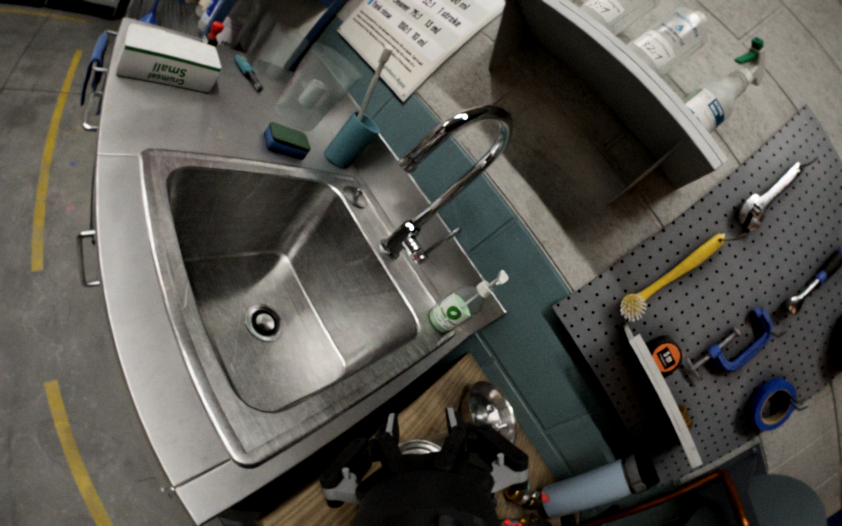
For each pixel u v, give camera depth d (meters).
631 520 0.547
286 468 0.253
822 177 0.277
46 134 0.599
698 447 0.453
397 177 0.719
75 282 0.620
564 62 0.510
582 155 0.542
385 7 0.682
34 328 0.431
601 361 0.550
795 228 0.329
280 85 0.731
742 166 0.374
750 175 0.368
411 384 0.796
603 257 0.551
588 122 0.526
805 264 0.323
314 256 0.688
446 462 0.164
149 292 0.238
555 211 0.584
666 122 0.331
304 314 0.672
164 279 0.256
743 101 0.359
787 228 0.339
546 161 0.577
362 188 0.672
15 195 0.445
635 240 0.518
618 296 0.524
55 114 0.648
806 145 0.287
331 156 0.687
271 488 0.681
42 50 0.541
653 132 0.396
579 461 0.608
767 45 0.291
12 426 0.250
